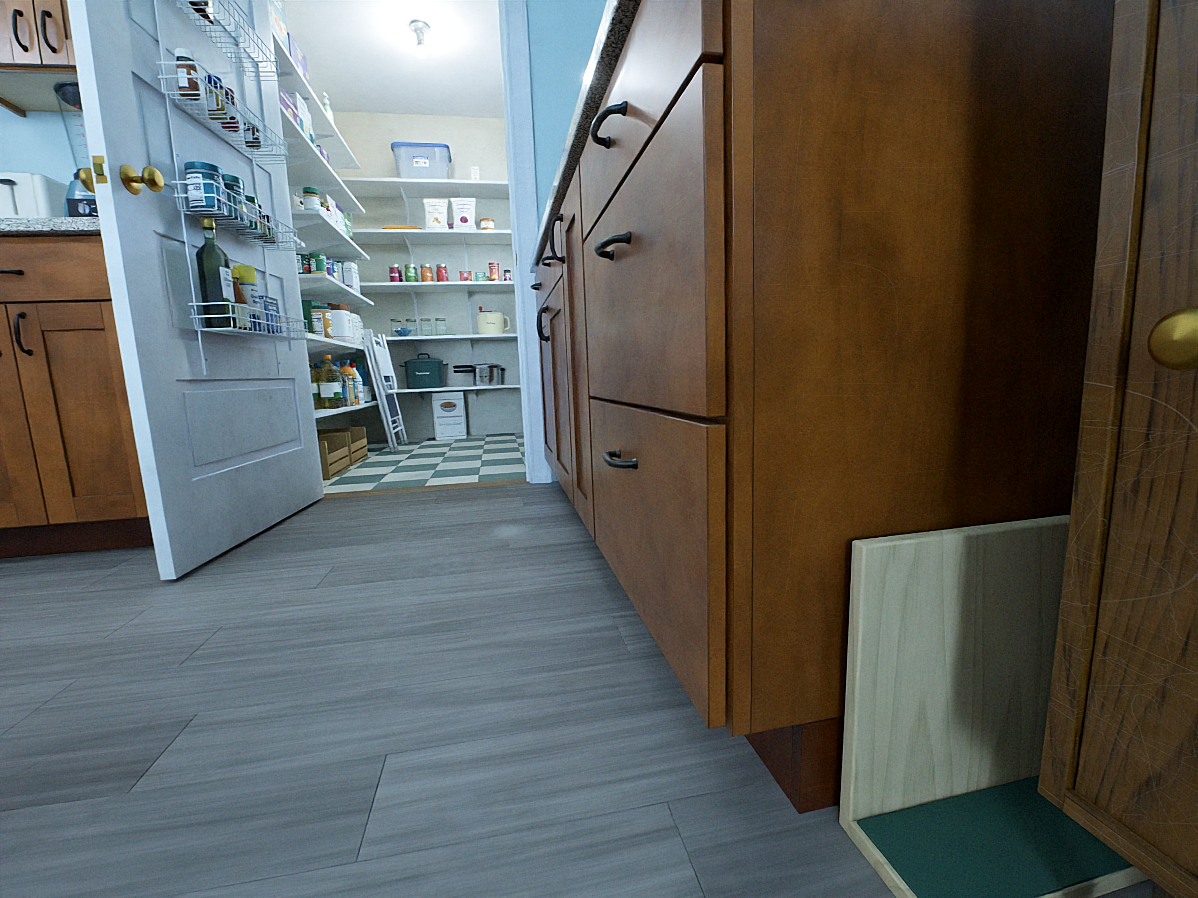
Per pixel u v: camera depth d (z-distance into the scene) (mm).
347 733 678
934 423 491
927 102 443
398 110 3751
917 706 490
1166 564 285
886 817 494
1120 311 295
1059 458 528
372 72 3266
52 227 1278
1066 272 497
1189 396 271
